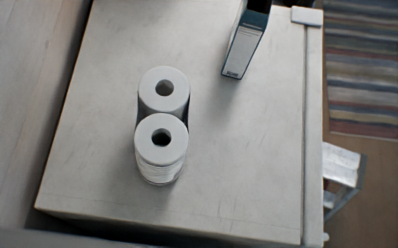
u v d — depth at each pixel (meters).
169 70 0.793
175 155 0.725
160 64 1.053
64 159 0.927
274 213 0.928
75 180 0.911
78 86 1.003
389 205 2.696
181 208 0.910
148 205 0.905
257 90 1.052
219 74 1.059
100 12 1.097
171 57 1.064
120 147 0.952
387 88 3.052
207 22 1.121
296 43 1.124
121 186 0.916
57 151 0.933
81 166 0.925
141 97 0.765
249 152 0.981
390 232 2.624
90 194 0.902
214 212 0.914
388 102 3.006
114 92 1.007
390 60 3.159
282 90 1.059
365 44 3.197
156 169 0.754
